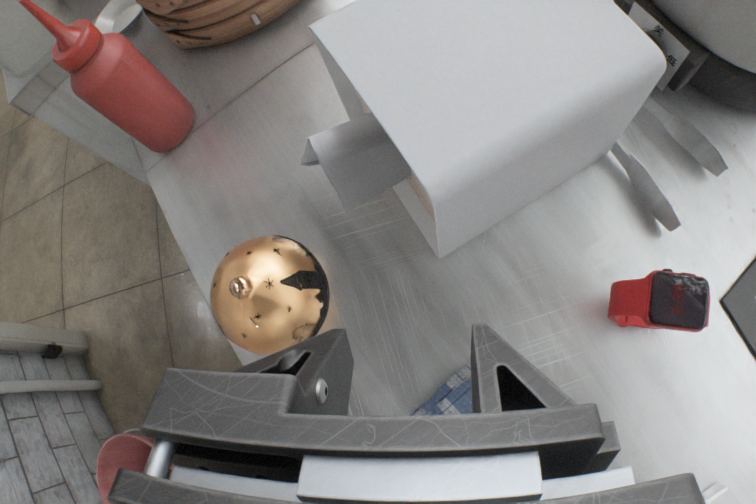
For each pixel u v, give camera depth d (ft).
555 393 0.317
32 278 4.292
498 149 0.596
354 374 0.976
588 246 0.954
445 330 0.967
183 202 1.150
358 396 0.964
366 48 0.665
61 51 0.735
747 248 0.874
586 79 0.595
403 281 1.006
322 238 1.060
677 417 0.825
